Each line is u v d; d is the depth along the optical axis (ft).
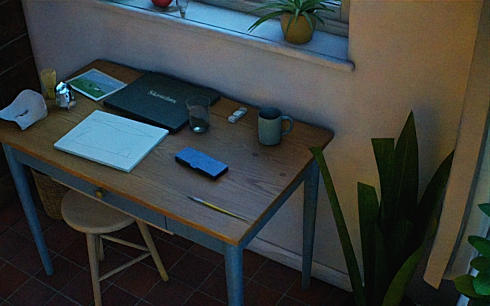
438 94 5.939
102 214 7.118
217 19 7.098
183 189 6.038
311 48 6.497
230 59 7.122
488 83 3.333
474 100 3.465
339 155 7.034
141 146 6.536
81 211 7.161
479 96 3.422
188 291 8.180
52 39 8.685
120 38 7.913
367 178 6.995
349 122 6.707
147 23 7.511
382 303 6.177
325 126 6.915
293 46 6.554
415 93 6.073
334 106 6.699
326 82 6.583
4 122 7.032
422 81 5.958
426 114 6.134
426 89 5.982
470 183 3.748
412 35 5.749
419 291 7.513
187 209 5.810
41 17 8.553
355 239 7.620
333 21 6.686
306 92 6.799
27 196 7.532
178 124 6.797
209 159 6.302
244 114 7.045
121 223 7.008
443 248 4.149
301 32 6.461
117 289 8.216
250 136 6.708
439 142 6.226
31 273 8.440
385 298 6.101
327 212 7.626
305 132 6.749
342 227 5.730
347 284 8.059
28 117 6.958
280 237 8.354
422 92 6.024
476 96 3.441
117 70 7.910
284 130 6.785
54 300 8.060
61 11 8.250
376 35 5.957
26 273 8.454
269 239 8.500
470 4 5.274
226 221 5.674
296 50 6.472
